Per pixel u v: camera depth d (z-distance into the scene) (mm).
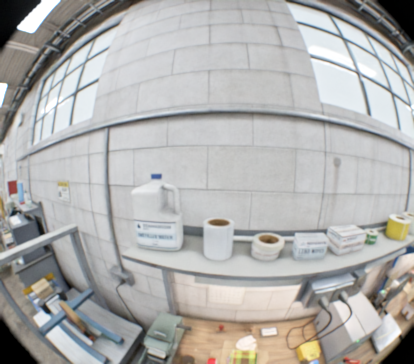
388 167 513
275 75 599
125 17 664
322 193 639
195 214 753
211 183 721
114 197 833
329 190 624
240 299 774
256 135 659
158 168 757
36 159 1055
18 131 1292
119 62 725
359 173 575
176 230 544
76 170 883
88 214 905
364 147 549
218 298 798
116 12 665
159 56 679
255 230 647
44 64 862
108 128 787
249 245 606
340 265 367
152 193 518
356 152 566
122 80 736
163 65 684
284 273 402
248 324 760
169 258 503
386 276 483
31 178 1142
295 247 481
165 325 614
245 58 610
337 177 608
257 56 597
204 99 676
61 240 1076
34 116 1142
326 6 356
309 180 640
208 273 431
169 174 751
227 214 726
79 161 866
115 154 796
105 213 865
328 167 613
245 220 715
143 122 743
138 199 520
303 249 453
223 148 692
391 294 256
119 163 797
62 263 1174
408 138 411
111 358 412
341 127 570
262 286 449
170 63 676
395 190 508
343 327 325
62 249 1104
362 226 542
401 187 487
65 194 942
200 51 641
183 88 685
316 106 584
